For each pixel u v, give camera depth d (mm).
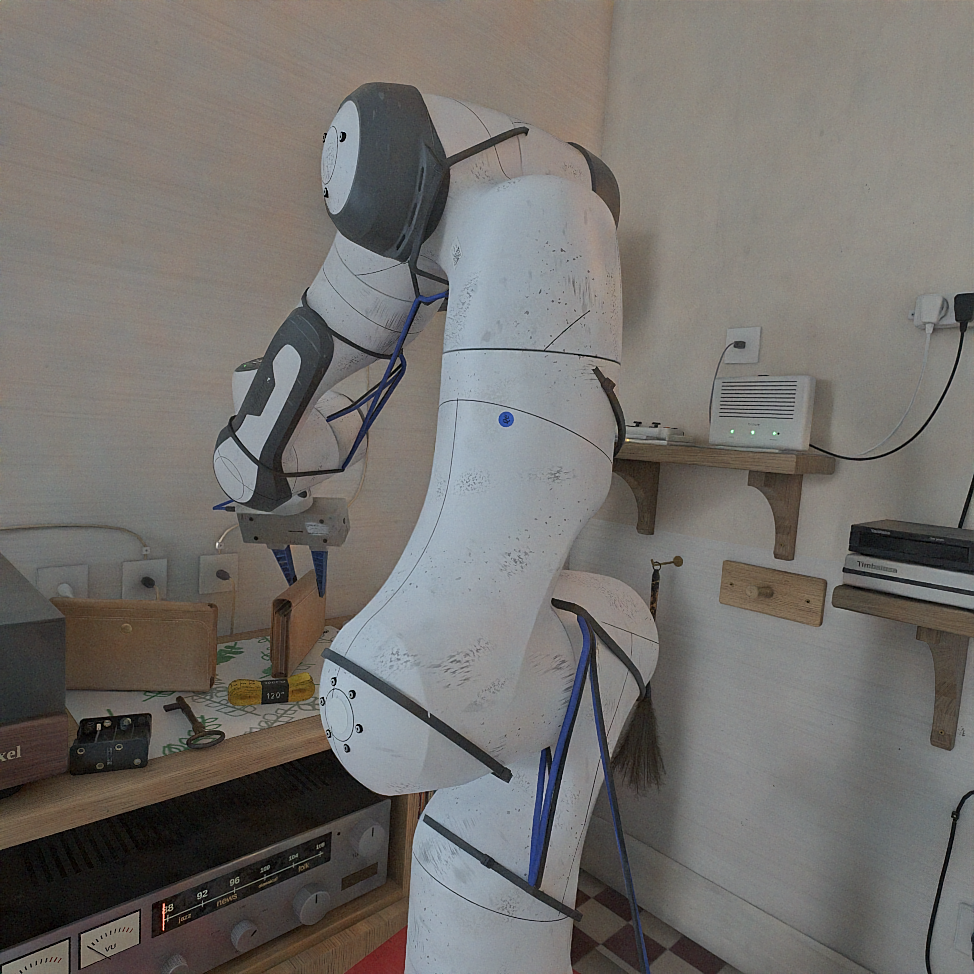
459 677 336
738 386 1218
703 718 1416
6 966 566
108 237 907
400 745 324
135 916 637
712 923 1387
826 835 1236
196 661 782
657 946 1397
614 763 1435
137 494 968
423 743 324
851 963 1200
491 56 1329
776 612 1282
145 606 773
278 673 852
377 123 391
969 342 1070
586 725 413
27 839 538
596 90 1555
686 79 1429
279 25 1033
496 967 392
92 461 924
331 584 1210
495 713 346
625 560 1556
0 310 834
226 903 702
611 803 387
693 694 1433
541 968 402
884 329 1160
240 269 1035
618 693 428
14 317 844
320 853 778
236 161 1012
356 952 793
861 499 1189
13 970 570
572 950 1371
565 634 397
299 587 899
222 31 977
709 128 1392
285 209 1074
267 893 736
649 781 1514
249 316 1053
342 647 354
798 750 1273
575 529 376
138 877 674
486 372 369
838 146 1210
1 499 856
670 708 1473
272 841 748
